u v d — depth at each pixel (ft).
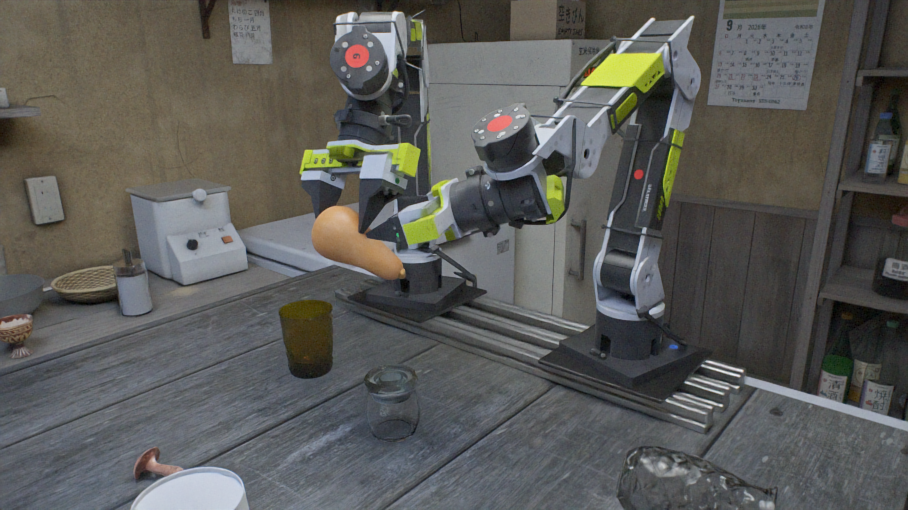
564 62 7.504
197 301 5.236
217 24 6.595
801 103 8.135
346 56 2.318
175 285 5.617
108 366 3.328
